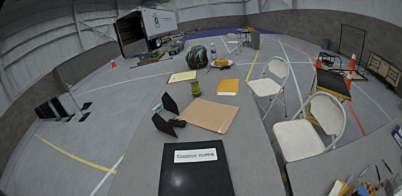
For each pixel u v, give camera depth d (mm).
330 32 4294
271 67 1483
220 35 10340
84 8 7218
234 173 438
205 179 408
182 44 6355
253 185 383
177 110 753
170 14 11819
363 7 1454
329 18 3933
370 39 1813
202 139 603
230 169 455
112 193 366
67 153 1333
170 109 802
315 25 5356
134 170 478
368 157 249
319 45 5619
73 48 7381
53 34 4406
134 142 626
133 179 438
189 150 518
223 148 526
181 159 479
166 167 443
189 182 397
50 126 2222
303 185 323
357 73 2179
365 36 2041
